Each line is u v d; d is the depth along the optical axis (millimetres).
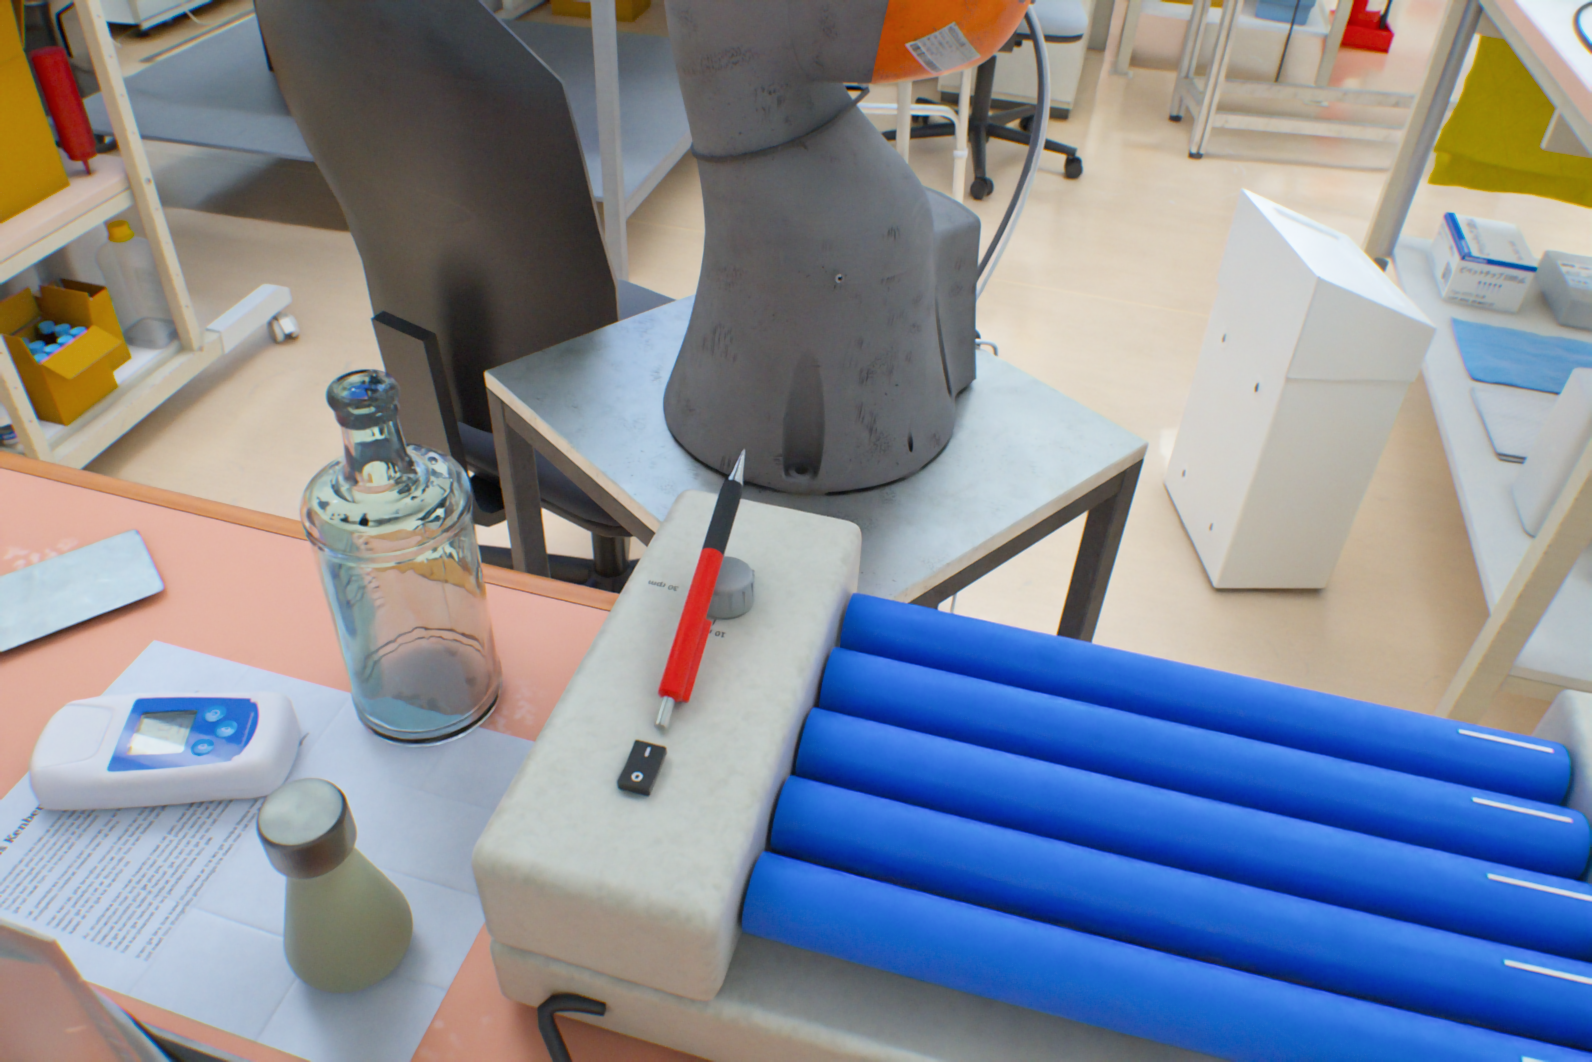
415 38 968
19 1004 250
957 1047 418
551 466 1352
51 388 1874
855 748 476
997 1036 422
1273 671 1763
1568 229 3108
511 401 970
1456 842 460
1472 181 2424
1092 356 2460
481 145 1010
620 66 3088
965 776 468
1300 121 3252
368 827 539
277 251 2694
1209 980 399
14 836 524
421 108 1008
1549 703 1729
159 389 2068
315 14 1011
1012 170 3219
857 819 448
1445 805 462
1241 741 485
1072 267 2776
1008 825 469
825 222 786
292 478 2036
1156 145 3418
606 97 2265
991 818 468
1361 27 4309
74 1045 257
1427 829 462
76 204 1837
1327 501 1783
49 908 497
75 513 704
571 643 637
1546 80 1597
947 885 441
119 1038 259
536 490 1068
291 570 672
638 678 474
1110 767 487
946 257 912
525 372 991
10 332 1902
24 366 1856
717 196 805
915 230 818
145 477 2022
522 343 1199
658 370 1001
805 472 885
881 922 415
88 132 1867
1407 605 1890
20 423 1791
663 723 449
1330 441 1712
